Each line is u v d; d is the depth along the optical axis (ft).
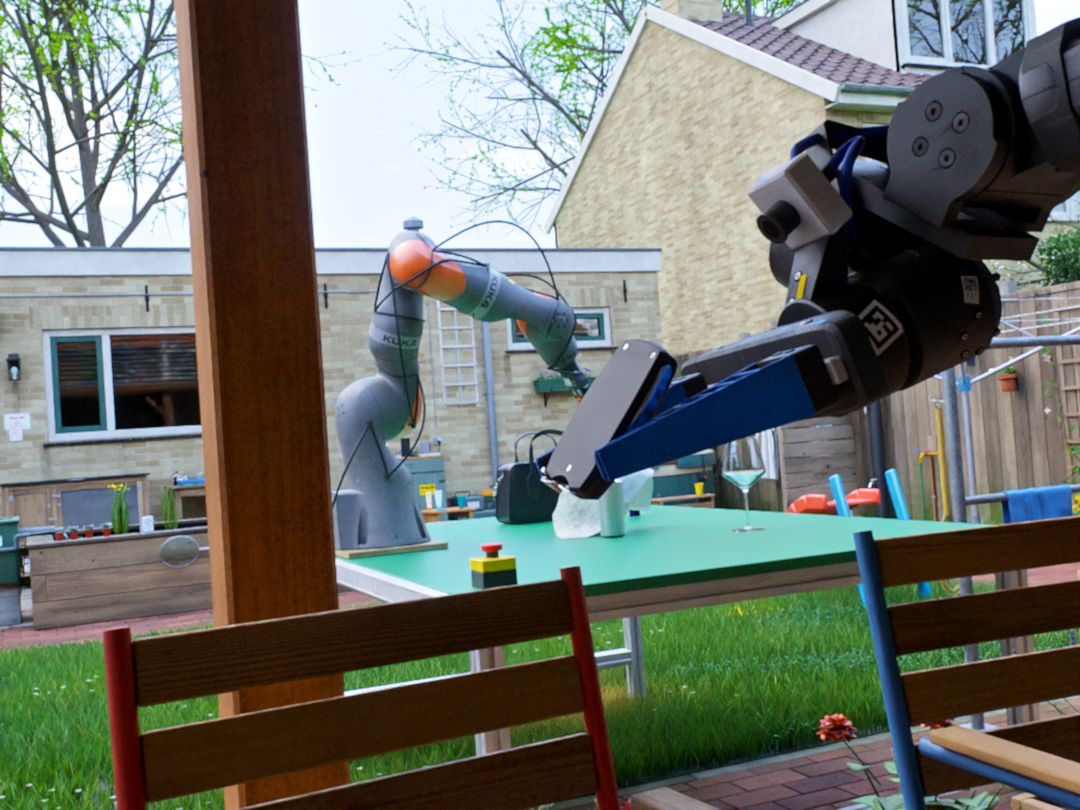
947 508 12.075
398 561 8.947
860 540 4.567
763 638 16.222
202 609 25.767
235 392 4.010
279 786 3.997
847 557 7.567
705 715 13.225
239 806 3.958
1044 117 1.501
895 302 1.668
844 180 1.712
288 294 4.103
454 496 39.674
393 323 9.509
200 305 4.171
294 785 4.018
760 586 7.375
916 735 11.881
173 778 3.298
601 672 15.433
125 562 25.163
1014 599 4.729
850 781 10.514
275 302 4.083
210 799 10.767
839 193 1.715
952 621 4.609
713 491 37.474
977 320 1.683
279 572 4.037
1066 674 4.724
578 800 10.516
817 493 32.621
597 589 6.849
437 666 16.446
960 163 1.580
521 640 3.908
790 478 32.277
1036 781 3.750
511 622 3.904
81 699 15.777
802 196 1.650
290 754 3.463
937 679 4.524
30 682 17.131
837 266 1.675
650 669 15.071
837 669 14.466
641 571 7.233
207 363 4.091
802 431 32.530
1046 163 1.543
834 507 20.475
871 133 1.845
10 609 25.538
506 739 6.609
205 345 4.111
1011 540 4.794
